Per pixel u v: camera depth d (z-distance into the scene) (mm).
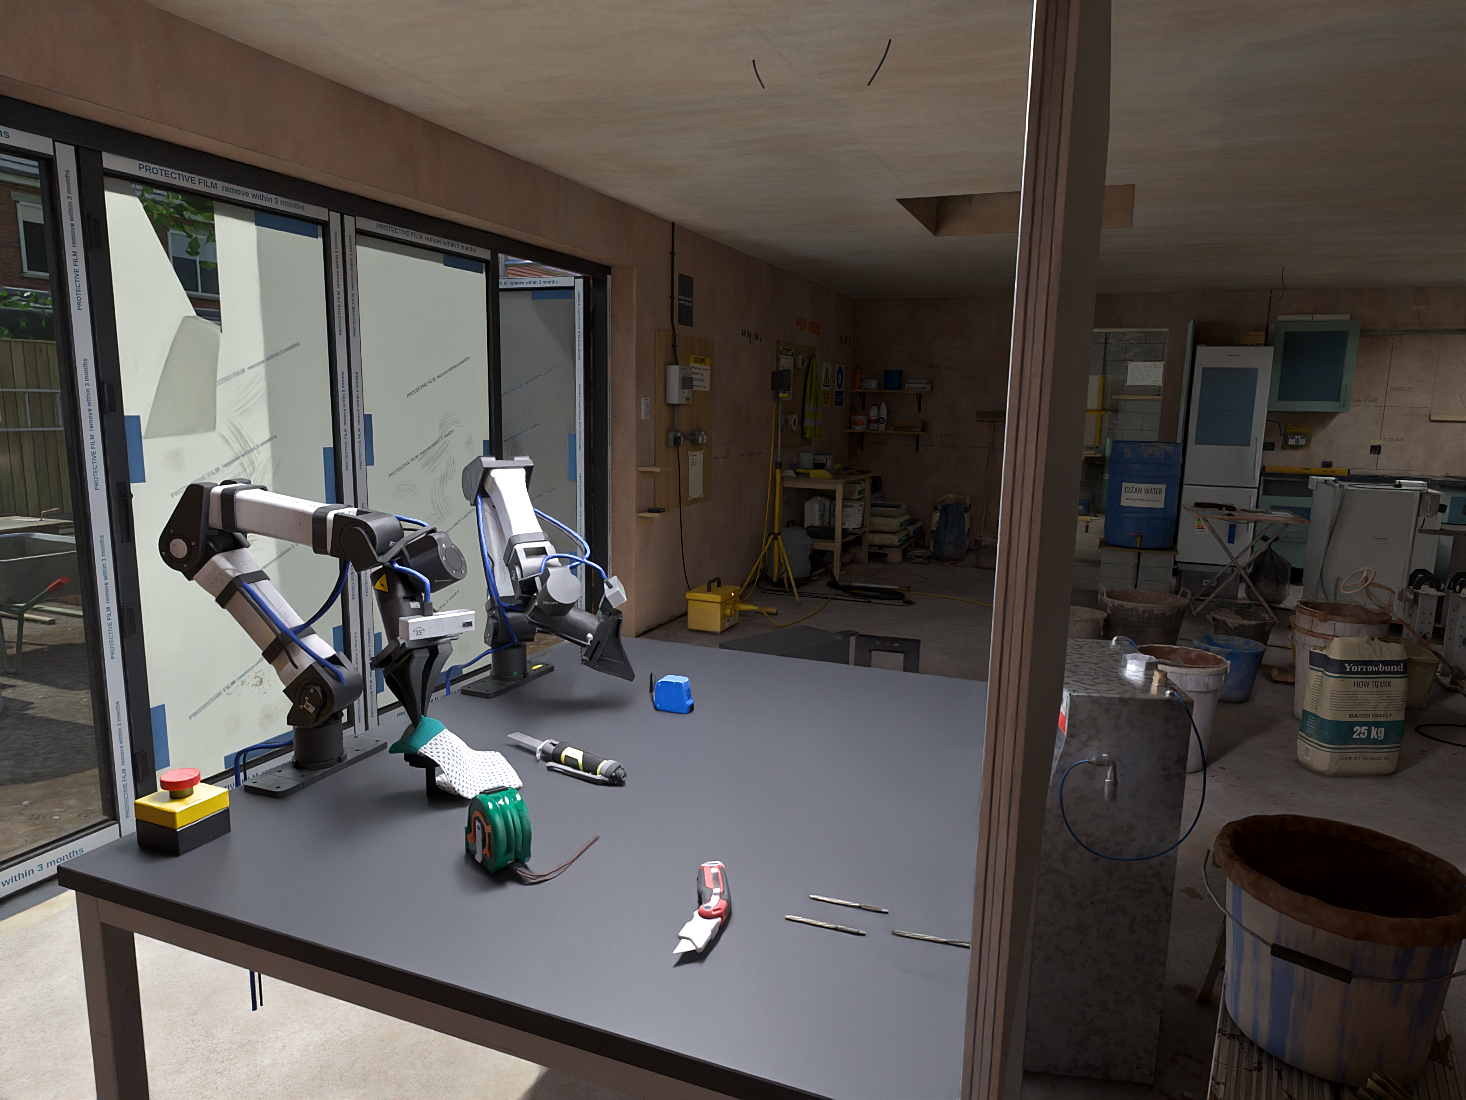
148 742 2812
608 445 5173
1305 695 3618
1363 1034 1224
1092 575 7712
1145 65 2746
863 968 853
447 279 3904
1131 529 6426
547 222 4213
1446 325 7281
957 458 8866
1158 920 1842
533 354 5193
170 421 2798
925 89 2997
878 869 1035
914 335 8851
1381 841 1407
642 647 1940
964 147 3657
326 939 879
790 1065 726
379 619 3699
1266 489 7867
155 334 2749
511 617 1625
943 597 6692
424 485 3877
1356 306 7486
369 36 2655
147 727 2805
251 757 3186
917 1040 758
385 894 961
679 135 3579
